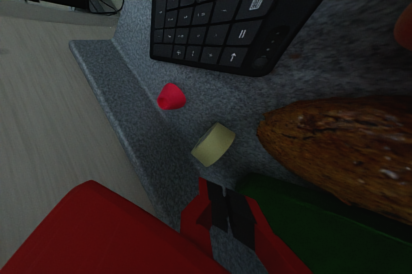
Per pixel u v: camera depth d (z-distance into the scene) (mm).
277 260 66
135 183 177
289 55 106
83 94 208
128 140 182
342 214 108
